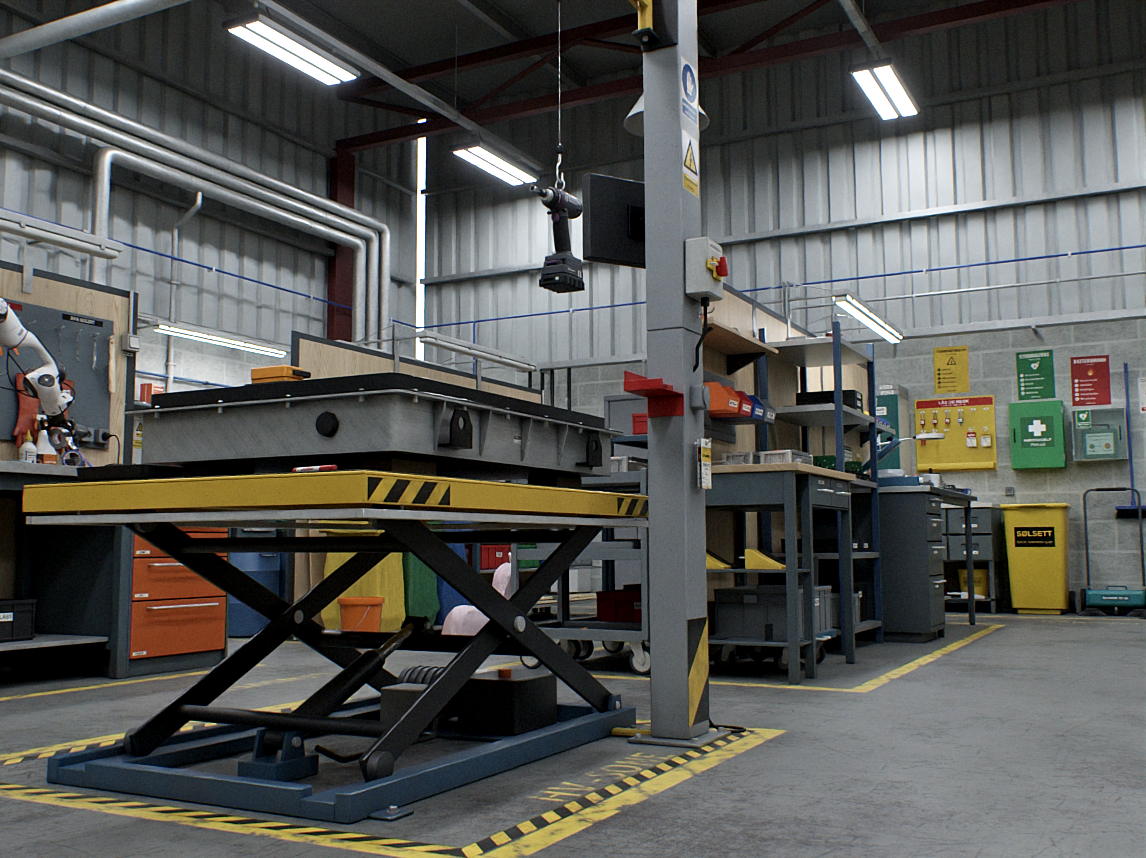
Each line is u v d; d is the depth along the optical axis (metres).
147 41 9.784
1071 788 2.622
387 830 2.260
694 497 3.353
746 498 4.770
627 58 11.804
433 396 2.668
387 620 6.725
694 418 3.386
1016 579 9.155
